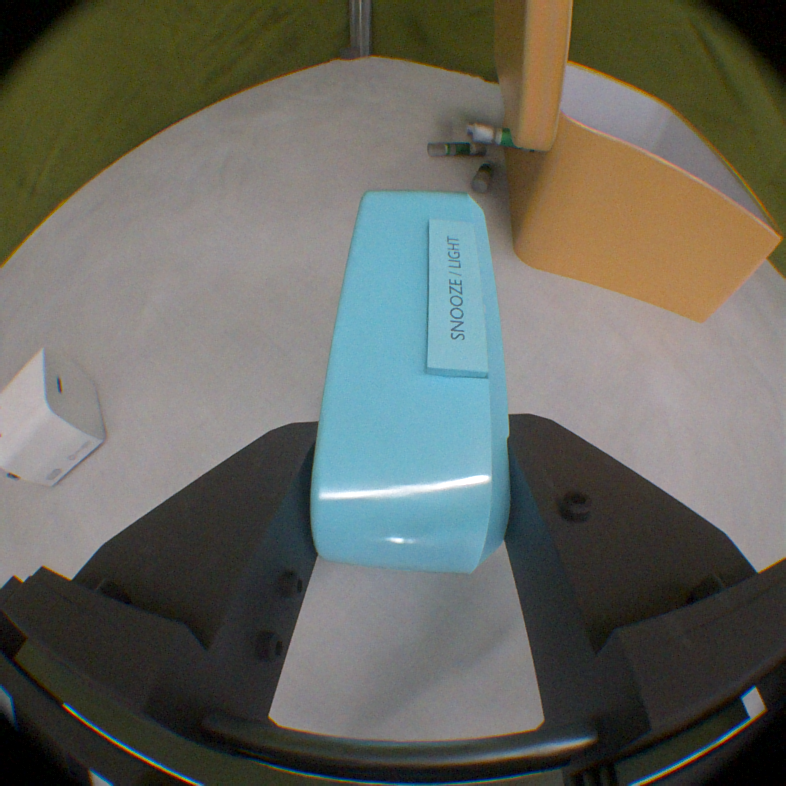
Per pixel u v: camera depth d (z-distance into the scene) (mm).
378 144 274
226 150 283
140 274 209
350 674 118
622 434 164
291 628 59
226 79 351
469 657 122
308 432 92
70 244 237
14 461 105
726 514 141
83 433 135
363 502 72
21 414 107
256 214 230
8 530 126
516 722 105
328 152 268
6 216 212
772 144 154
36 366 118
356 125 295
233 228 224
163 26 206
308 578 73
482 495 71
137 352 181
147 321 191
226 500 64
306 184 245
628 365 181
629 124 248
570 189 149
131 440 159
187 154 289
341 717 108
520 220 200
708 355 187
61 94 171
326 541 74
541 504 57
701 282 167
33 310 203
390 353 85
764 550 126
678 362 183
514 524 72
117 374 175
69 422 125
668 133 218
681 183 117
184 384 173
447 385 81
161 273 208
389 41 419
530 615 55
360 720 108
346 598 133
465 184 247
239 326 188
